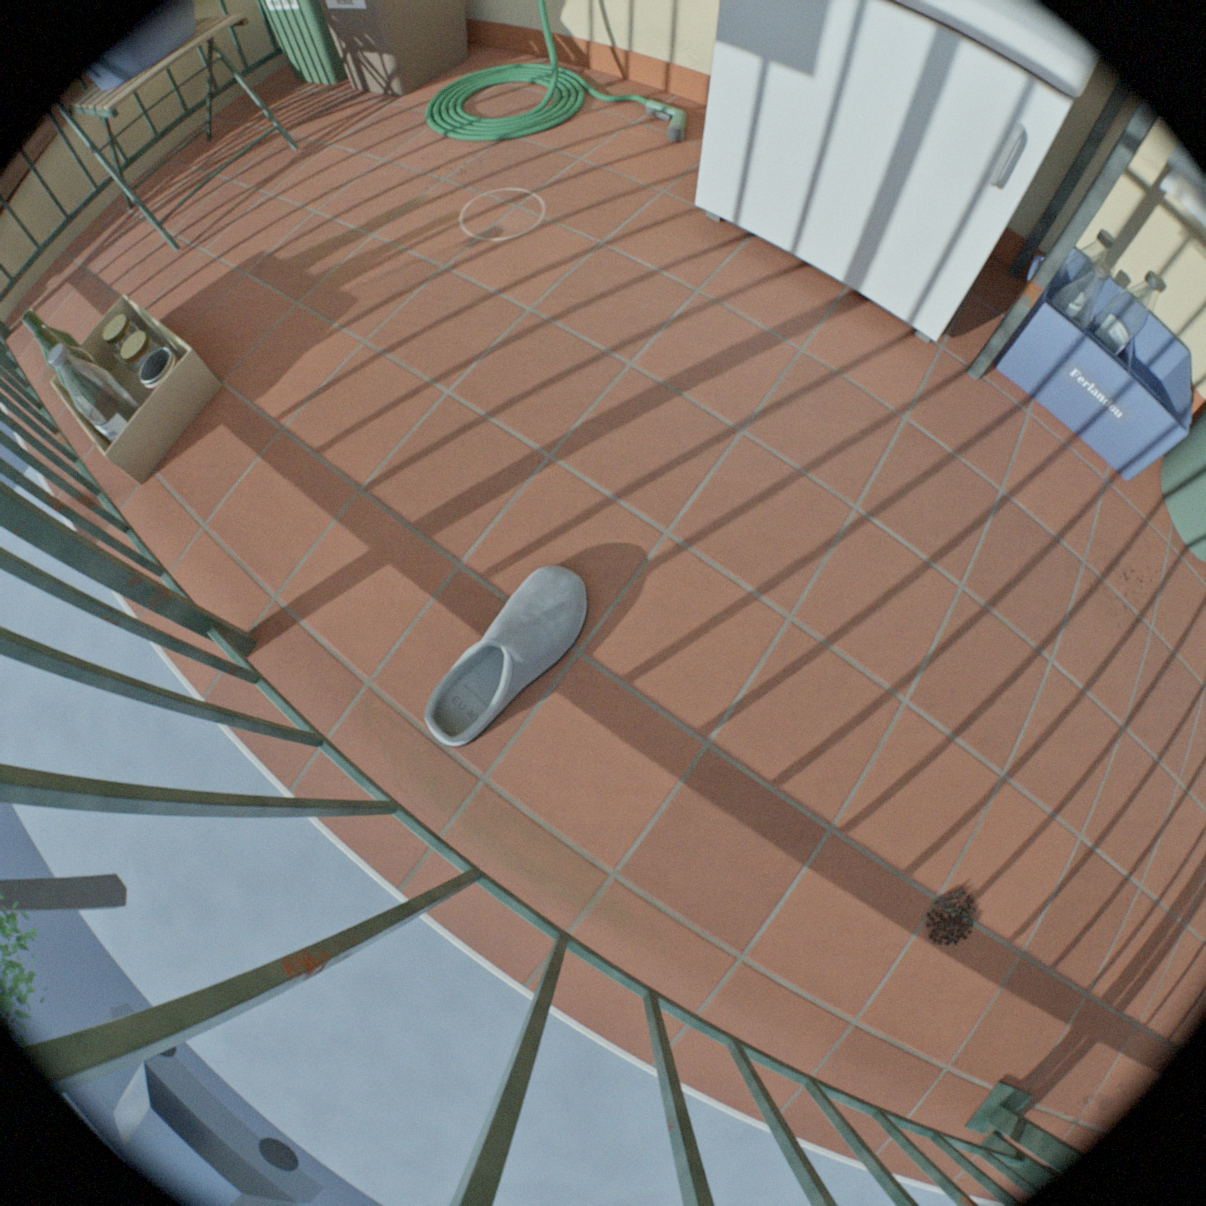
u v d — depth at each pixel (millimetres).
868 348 994
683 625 861
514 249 1058
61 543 450
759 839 780
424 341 999
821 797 794
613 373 974
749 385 968
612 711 830
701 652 850
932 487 919
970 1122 621
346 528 905
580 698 835
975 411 962
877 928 739
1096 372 817
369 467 932
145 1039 121
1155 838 743
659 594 873
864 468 927
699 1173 247
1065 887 735
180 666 846
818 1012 707
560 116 1184
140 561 703
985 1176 395
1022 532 898
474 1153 186
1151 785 771
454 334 1001
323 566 888
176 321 1047
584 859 776
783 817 787
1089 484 926
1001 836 766
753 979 726
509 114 1205
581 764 811
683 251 1054
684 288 1026
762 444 937
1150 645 840
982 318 1027
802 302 1021
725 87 763
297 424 959
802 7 561
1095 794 774
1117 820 759
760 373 975
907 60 547
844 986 717
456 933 747
